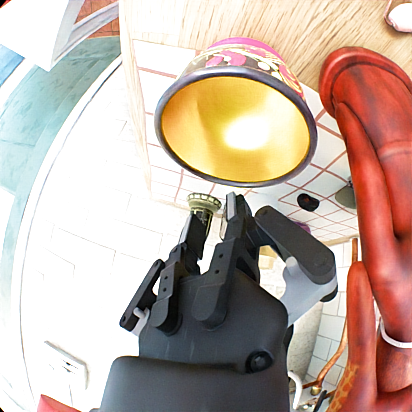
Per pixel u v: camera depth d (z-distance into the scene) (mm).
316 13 56
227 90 122
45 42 115
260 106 126
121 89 556
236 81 112
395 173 56
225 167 150
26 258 317
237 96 126
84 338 314
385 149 59
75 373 242
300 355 424
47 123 455
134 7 69
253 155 148
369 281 51
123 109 530
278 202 327
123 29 87
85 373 262
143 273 412
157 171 309
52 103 474
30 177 382
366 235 56
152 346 70
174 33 95
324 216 336
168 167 290
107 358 315
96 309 352
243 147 151
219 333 60
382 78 55
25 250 318
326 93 101
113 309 367
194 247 139
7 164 354
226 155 153
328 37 68
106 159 470
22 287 286
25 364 179
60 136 432
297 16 64
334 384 267
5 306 228
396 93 50
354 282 55
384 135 59
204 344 59
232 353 50
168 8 74
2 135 367
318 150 179
